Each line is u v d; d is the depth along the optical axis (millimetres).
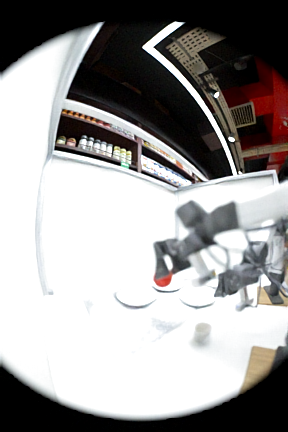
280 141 886
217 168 4054
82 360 138
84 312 372
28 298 180
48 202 492
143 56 586
